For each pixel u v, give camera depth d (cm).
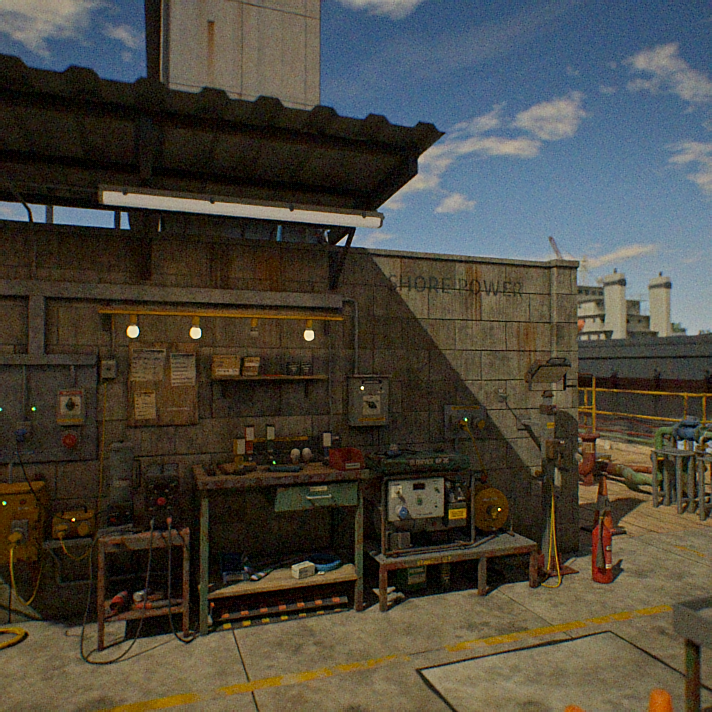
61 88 227.2
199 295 366.6
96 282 351.2
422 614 346.1
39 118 256.9
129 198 284.2
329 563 369.1
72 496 344.5
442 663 289.3
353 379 394.4
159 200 289.0
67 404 334.4
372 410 397.6
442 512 368.2
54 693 262.1
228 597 370.6
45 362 335.5
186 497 366.8
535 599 368.7
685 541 491.2
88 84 230.5
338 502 344.2
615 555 454.5
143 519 341.4
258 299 379.5
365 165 308.0
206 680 273.2
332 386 401.7
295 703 254.8
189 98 236.6
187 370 367.1
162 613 312.6
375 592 379.4
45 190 333.9
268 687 267.2
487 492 404.0
